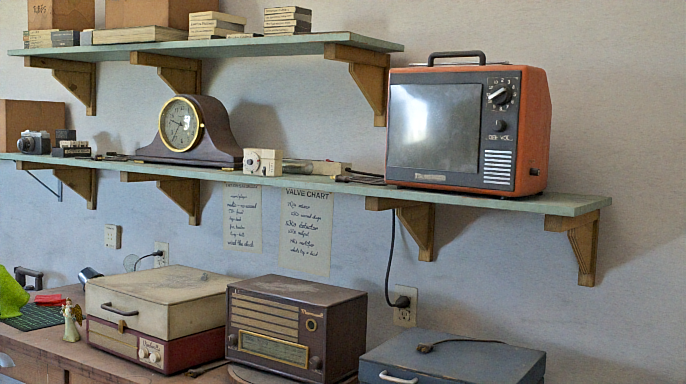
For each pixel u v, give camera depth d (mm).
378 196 1591
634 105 1587
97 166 2147
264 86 2188
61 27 2386
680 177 1544
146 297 1811
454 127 1472
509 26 1736
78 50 2215
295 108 2126
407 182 1569
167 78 2225
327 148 2070
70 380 1946
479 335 1839
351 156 2025
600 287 1657
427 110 1511
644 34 1565
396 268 1966
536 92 1420
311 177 1846
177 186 2300
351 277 2054
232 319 1785
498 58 1758
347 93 2017
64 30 2369
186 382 1761
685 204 1542
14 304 2293
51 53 2299
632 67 1584
